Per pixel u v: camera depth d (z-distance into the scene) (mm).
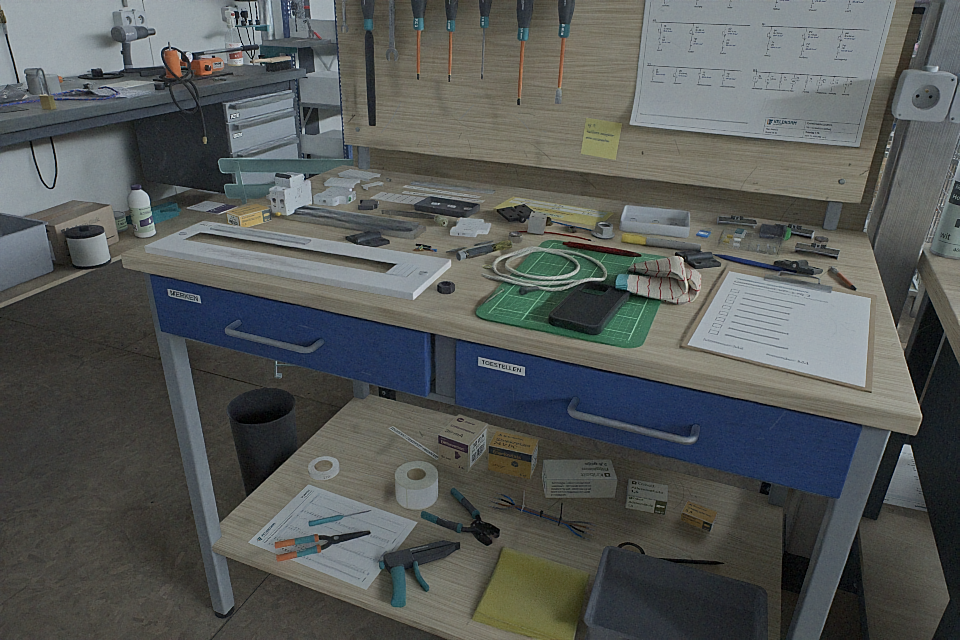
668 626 1303
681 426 901
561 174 1601
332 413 2307
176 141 3319
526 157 1531
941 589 1390
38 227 2661
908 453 1946
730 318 986
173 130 3298
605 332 939
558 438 2206
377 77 1591
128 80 3039
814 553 941
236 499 1921
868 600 1361
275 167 2075
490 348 968
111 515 1854
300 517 1549
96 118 2554
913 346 1387
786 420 843
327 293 1045
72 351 2647
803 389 824
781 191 1359
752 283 1103
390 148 1652
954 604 931
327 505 1586
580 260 1179
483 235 1295
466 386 1011
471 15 1452
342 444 1794
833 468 845
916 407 793
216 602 1548
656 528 1540
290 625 1552
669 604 1349
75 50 3158
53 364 2557
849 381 835
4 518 1836
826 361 879
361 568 1419
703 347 906
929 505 1250
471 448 1685
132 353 2643
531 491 1644
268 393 1874
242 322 1135
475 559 1448
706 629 1299
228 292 1120
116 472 2014
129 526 1819
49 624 1542
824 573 926
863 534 1525
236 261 1122
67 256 2833
